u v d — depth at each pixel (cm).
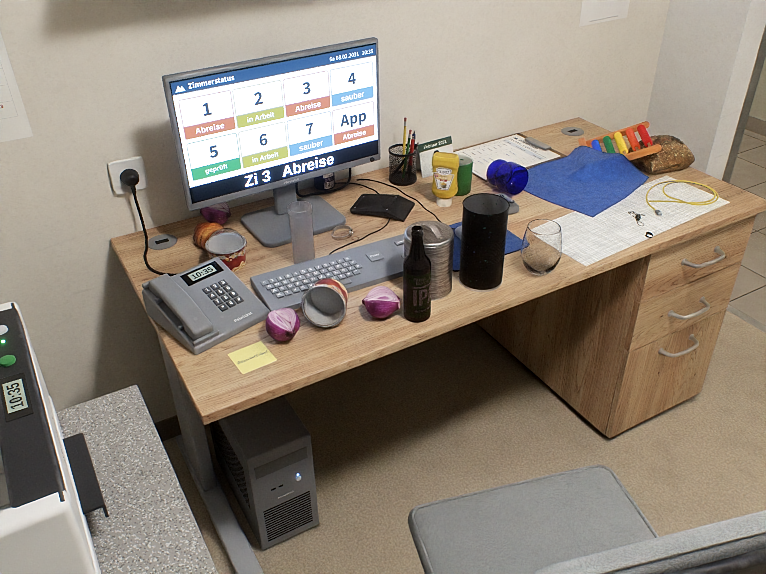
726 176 260.8
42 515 68.0
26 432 76.7
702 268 199.0
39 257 178.7
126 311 198.1
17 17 151.8
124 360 205.4
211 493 203.9
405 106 211.9
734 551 91.4
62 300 187.2
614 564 87.3
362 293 162.7
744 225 199.1
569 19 227.4
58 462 75.7
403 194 203.2
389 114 210.4
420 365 254.6
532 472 213.6
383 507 203.8
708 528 91.1
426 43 205.1
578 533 142.3
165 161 183.0
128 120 173.4
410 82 208.7
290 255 176.8
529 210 194.2
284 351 146.0
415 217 192.0
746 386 243.3
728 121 245.4
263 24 178.7
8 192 167.7
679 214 190.8
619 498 149.2
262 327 152.8
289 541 195.0
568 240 180.5
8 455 74.0
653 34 249.6
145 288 152.8
